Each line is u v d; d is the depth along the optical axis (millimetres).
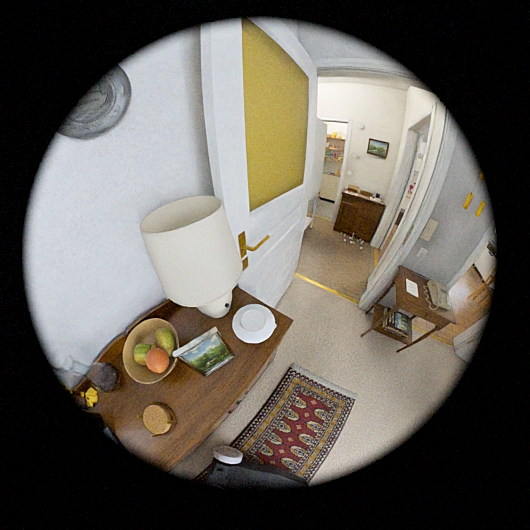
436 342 817
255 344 451
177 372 356
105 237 283
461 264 507
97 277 284
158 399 272
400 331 848
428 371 637
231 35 126
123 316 383
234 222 482
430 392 474
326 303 1478
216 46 133
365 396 702
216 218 284
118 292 355
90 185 203
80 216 205
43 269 134
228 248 338
